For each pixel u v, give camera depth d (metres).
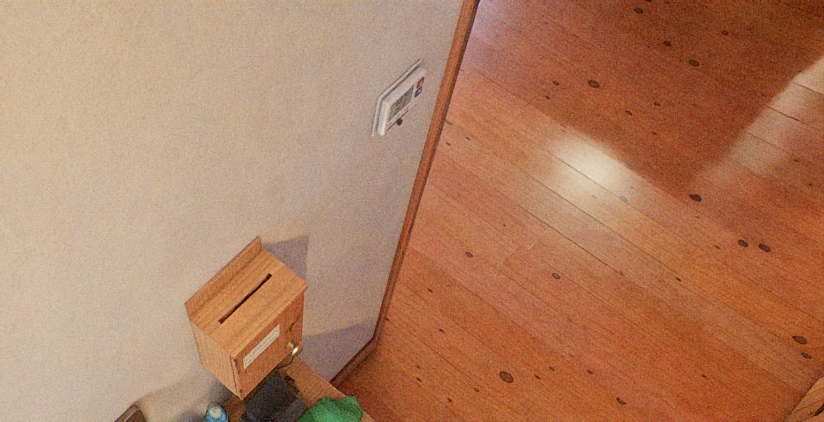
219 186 1.147
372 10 1.159
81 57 0.762
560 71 3.392
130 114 0.877
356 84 1.283
